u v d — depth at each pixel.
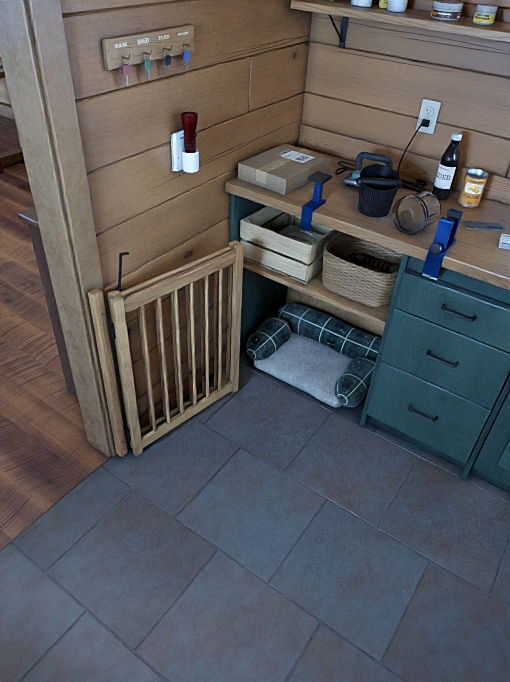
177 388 2.111
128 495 1.974
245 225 2.141
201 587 1.720
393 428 2.246
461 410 1.910
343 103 2.142
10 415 2.243
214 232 2.079
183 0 1.505
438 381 1.905
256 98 1.958
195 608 1.668
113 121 1.465
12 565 1.747
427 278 1.743
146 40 1.427
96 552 1.794
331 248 2.101
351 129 2.176
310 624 1.647
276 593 1.716
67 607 1.652
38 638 1.580
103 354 1.748
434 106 1.942
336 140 2.219
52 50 1.223
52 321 2.119
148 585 1.717
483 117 1.874
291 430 2.252
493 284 1.595
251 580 1.746
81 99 1.361
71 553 1.788
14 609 1.640
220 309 2.012
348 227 1.787
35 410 2.272
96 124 1.423
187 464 2.091
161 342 1.867
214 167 1.916
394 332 1.910
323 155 2.090
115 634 1.601
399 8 1.744
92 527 1.867
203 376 2.195
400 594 1.733
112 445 2.056
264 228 2.097
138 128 1.550
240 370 2.526
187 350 2.263
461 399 1.886
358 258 2.209
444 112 1.940
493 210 1.913
